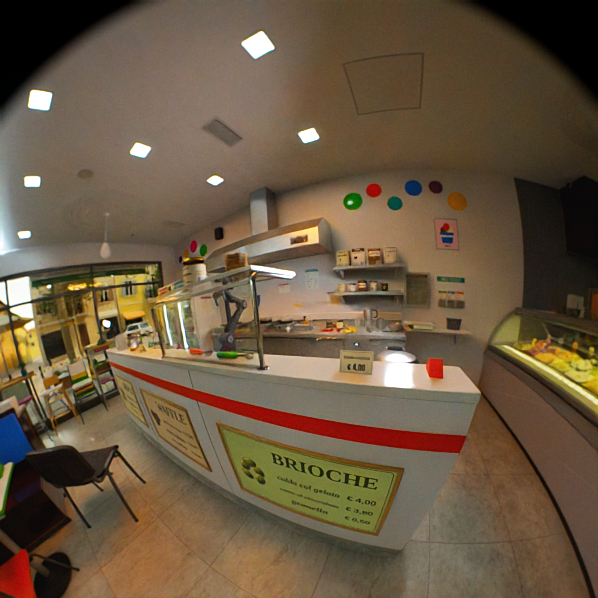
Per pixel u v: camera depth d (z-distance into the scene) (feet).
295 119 3.277
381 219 6.794
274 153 4.879
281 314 10.318
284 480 2.293
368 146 4.441
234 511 3.535
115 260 8.295
